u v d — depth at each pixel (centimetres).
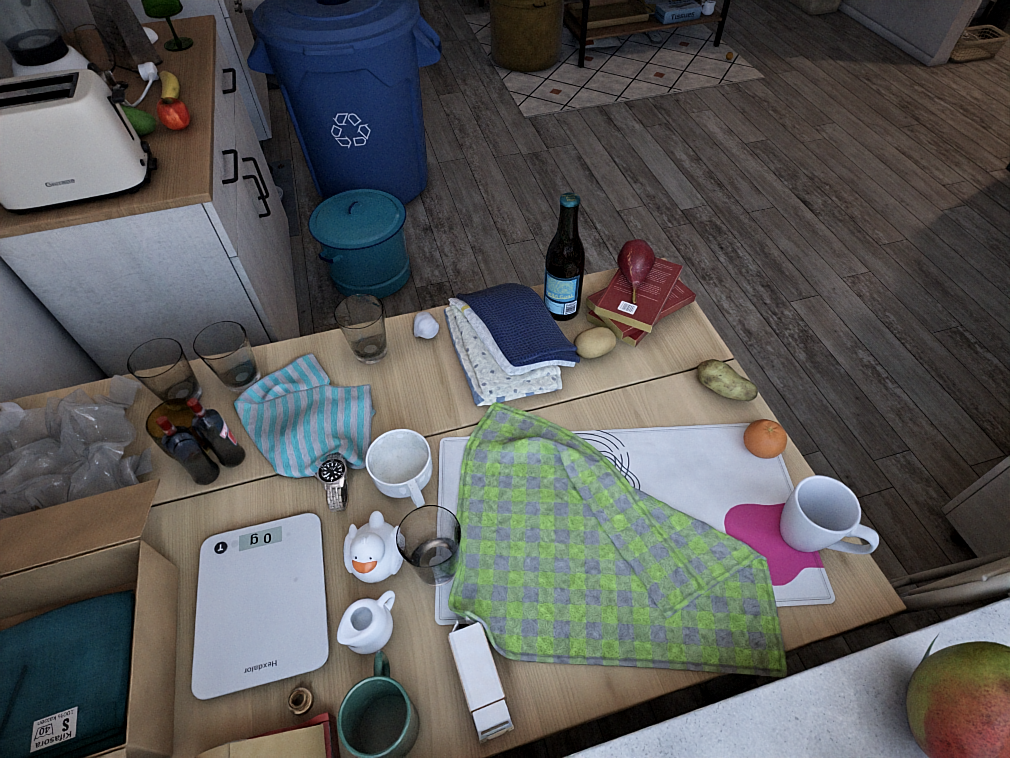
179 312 141.7
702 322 113.5
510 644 78.0
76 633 77.2
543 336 104.6
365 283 214.7
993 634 66.4
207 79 150.2
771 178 266.8
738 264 232.1
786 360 202.3
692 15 330.9
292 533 86.4
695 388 103.9
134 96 145.3
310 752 66.8
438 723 73.0
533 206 256.2
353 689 66.8
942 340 207.0
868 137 286.4
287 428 97.1
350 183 240.8
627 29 326.0
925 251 235.5
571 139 288.3
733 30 360.5
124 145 115.3
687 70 328.9
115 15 143.4
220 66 169.1
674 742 60.4
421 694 75.0
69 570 77.1
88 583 80.8
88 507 83.0
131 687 66.3
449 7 386.3
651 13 335.6
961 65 329.8
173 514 90.4
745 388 98.5
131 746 63.7
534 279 228.3
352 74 205.8
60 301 130.5
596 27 327.2
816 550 82.9
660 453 95.7
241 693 75.3
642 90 315.8
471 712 71.0
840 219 248.4
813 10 370.0
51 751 69.5
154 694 70.6
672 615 80.0
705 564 83.7
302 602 80.4
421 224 249.6
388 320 114.9
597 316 112.2
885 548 161.6
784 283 225.3
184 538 88.0
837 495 82.2
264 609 79.9
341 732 64.3
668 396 102.9
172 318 142.4
